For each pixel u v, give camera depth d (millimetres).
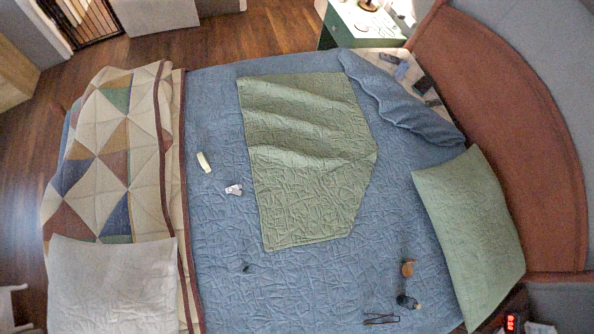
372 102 869
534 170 580
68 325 307
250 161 720
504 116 671
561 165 469
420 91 924
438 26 850
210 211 647
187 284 547
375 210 711
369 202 718
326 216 677
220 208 654
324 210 684
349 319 575
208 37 1720
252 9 1929
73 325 311
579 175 406
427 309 603
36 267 896
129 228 535
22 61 1159
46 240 447
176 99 750
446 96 949
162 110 669
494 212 608
